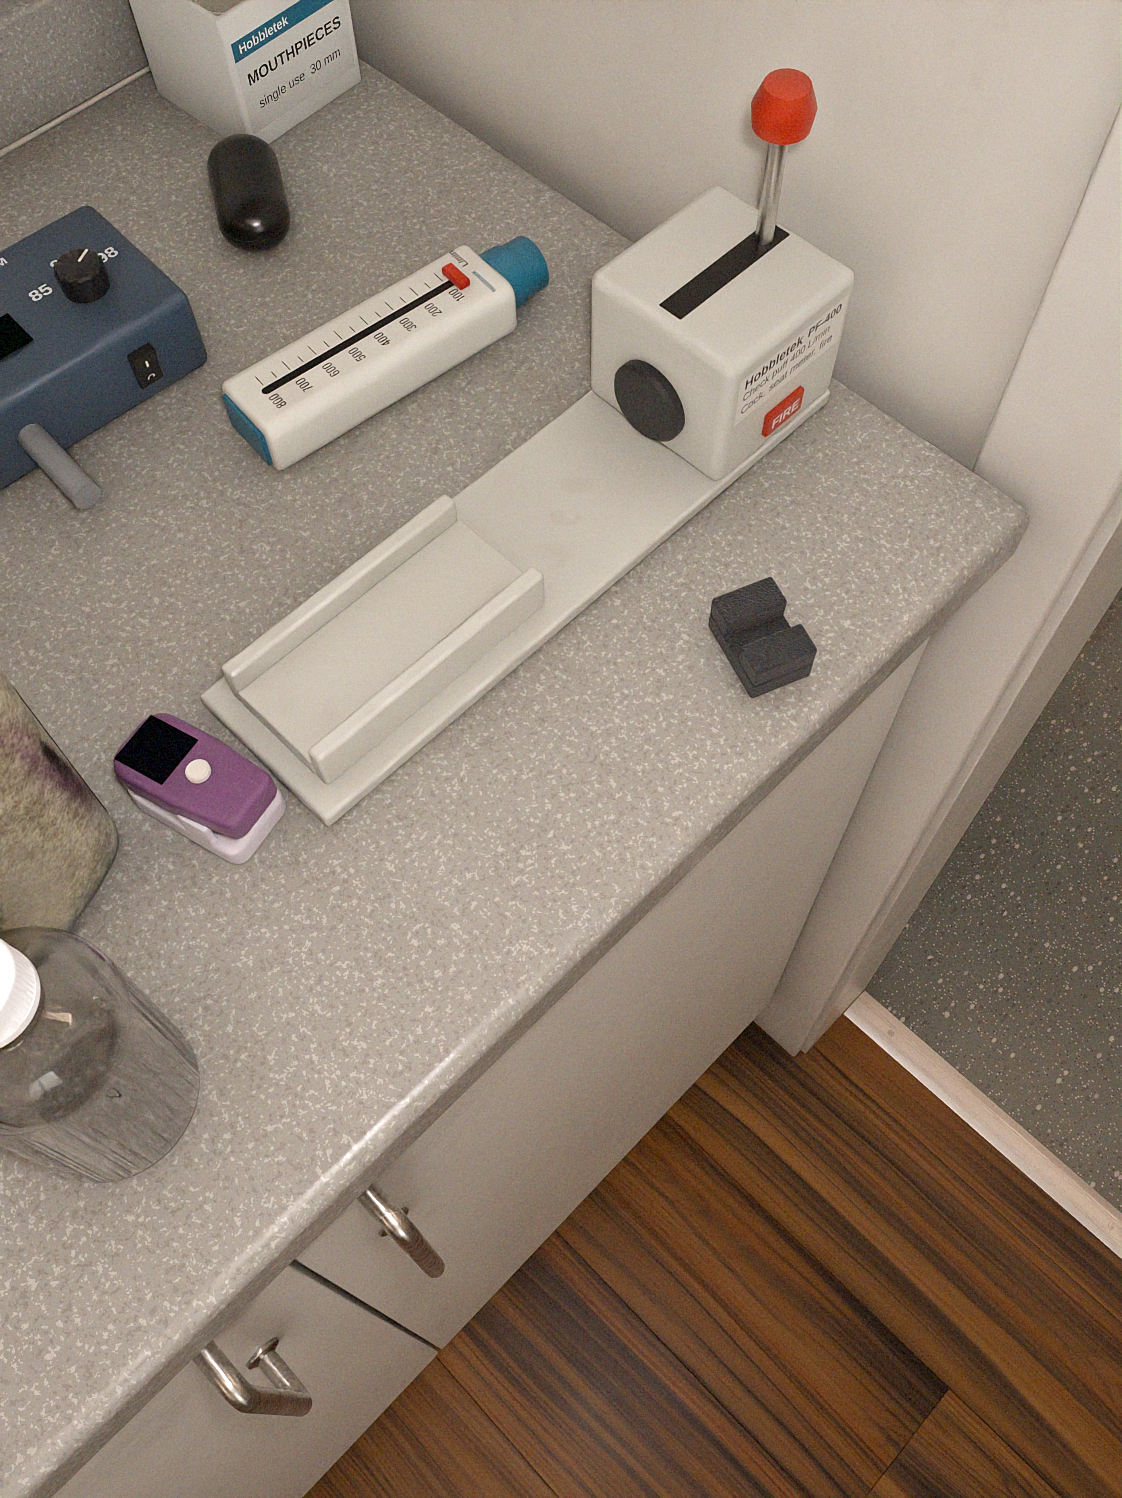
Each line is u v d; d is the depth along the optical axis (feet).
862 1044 4.513
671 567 1.857
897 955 4.660
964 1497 3.882
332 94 2.325
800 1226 4.240
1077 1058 4.482
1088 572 1.988
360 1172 1.496
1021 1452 3.934
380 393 1.950
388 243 2.167
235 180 2.121
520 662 1.770
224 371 2.040
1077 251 1.588
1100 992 4.588
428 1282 2.775
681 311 1.725
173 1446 1.997
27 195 2.232
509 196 2.216
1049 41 1.482
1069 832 4.872
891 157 1.749
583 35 2.025
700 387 1.746
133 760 1.606
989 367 1.864
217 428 1.987
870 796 2.869
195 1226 1.452
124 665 1.793
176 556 1.877
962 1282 4.156
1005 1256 4.190
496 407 1.999
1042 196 1.620
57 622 1.827
